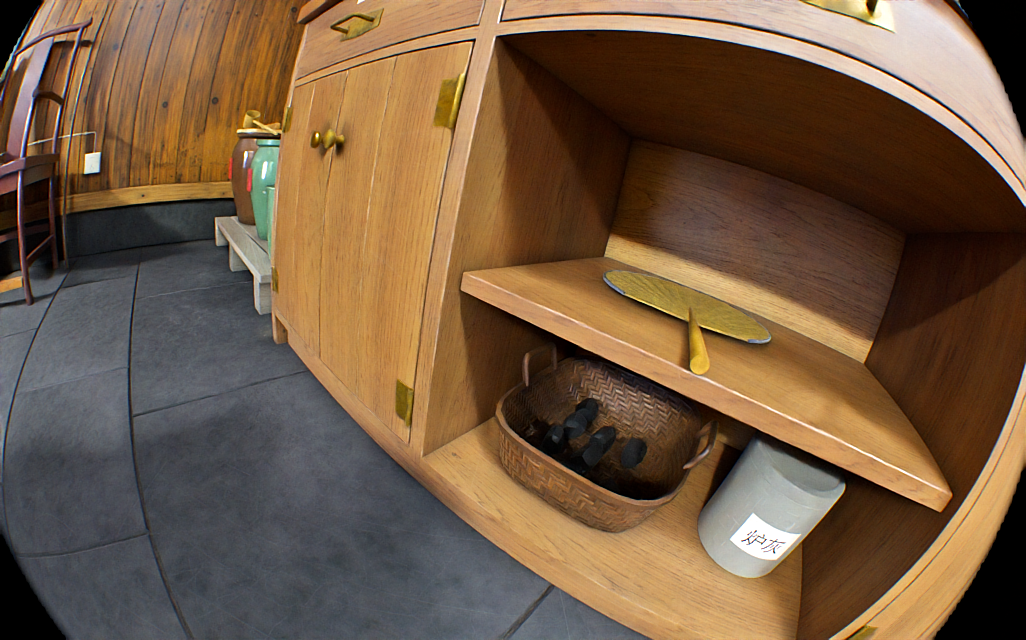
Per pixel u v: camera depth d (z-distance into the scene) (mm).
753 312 507
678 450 472
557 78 358
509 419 466
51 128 437
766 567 264
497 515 362
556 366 551
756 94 215
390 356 426
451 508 459
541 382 529
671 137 484
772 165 396
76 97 498
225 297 886
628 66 267
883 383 292
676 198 562
